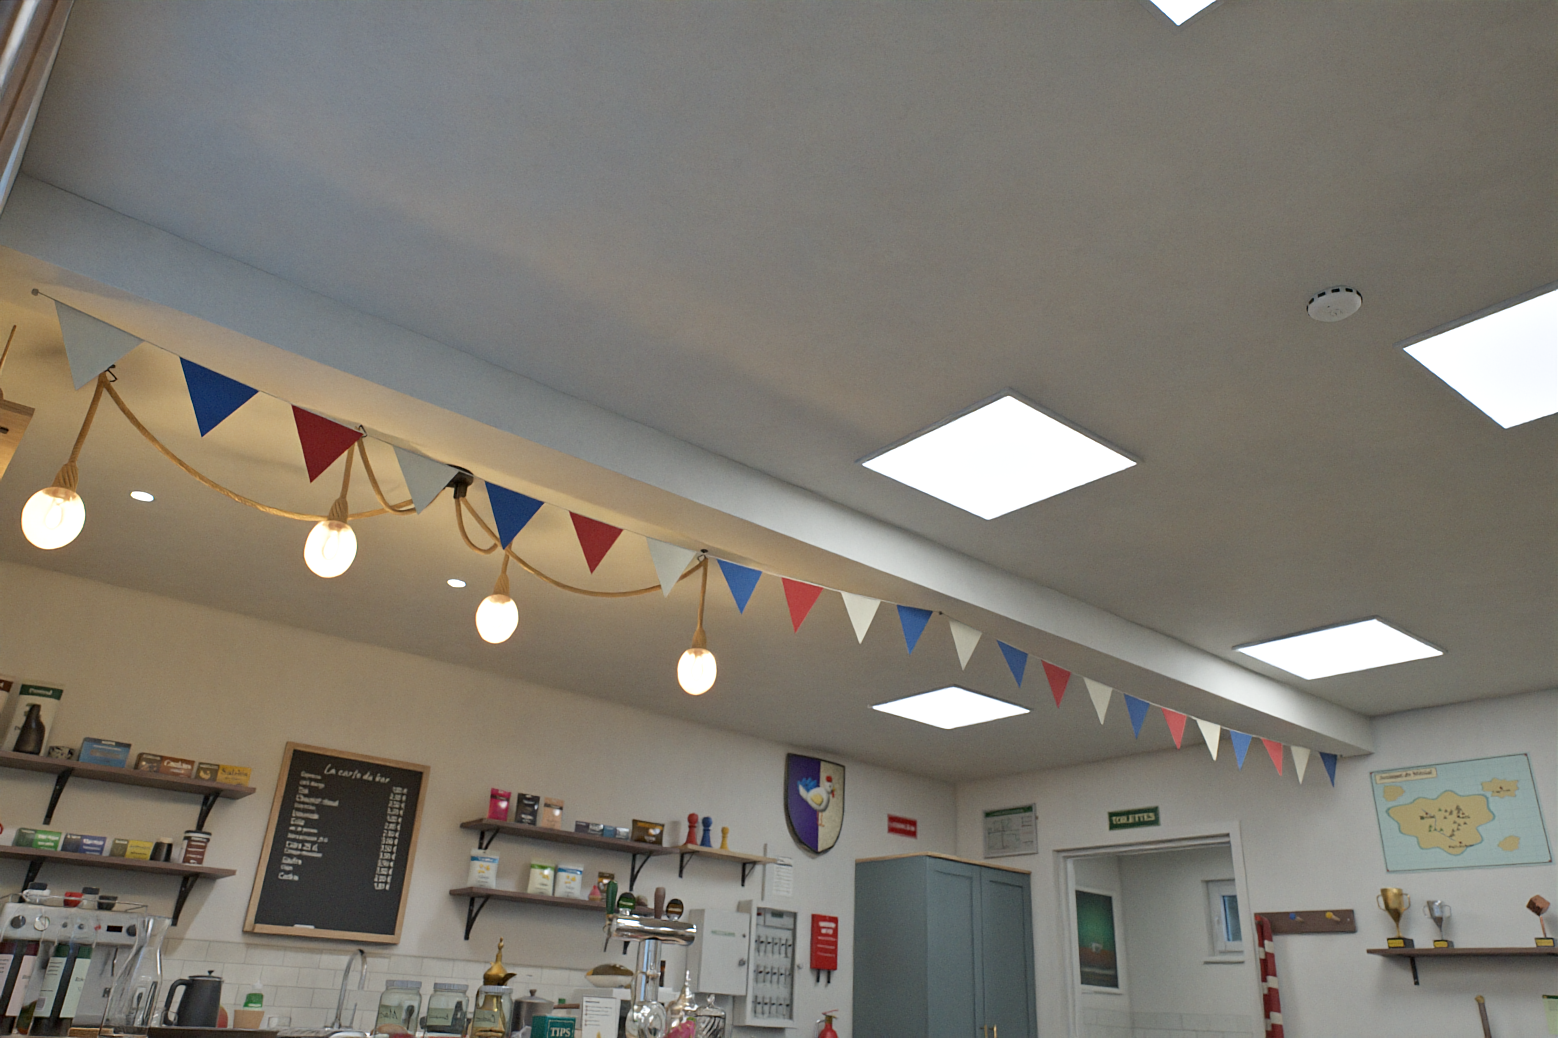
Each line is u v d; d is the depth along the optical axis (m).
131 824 4.621
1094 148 2.229
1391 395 2.997
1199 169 2.270
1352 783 5.704
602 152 2.304
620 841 5.704
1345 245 2.460
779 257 2.585
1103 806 6.761
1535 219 2.363
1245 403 3.066
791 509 3.609
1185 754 6.450
